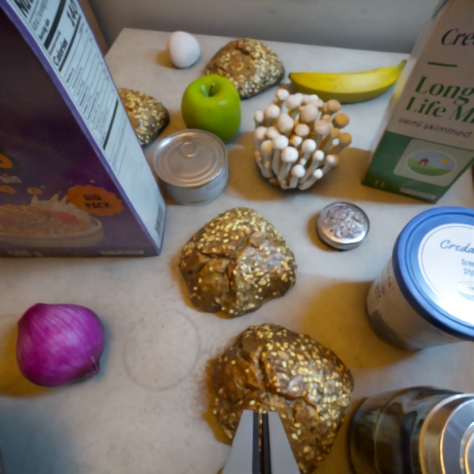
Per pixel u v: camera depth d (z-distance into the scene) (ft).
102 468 0.848
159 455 0.855
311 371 0.817
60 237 1.007
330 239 1.075
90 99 0.639
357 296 1.039
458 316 0.640
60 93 0.546
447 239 0.721
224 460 0.844
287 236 1.152
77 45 0.592
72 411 0.912
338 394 0.817
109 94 0.725
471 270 0.685
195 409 0.904
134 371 0.957
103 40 1.907
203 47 1.707
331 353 0.893
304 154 1.057
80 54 0.601
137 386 0.938
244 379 0.836
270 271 0.993
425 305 0.649
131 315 1.038
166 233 1.177
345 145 1.135
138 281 1.092
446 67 0.793
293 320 1.010
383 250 1.112
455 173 1.040
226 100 1.196
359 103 1.460
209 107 1.183
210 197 1.213
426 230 0.734
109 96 0.724
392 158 1.081
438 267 0.691
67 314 0.876
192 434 0.875
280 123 1.044
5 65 0.507
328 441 0.783
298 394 0.783
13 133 0.624
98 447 0.869
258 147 1.211
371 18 1.583
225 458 0.846
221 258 0.987
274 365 0.820
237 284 0.969
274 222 1.182
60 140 0.641
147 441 0.871
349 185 1.247
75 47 0.585
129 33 1.798
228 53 1.468
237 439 0.315
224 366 0.890
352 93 1.383
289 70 1.589
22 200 0.825
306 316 1.014
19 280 1.111
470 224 0.737
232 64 1.454
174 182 1.144
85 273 1.114
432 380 0.914
